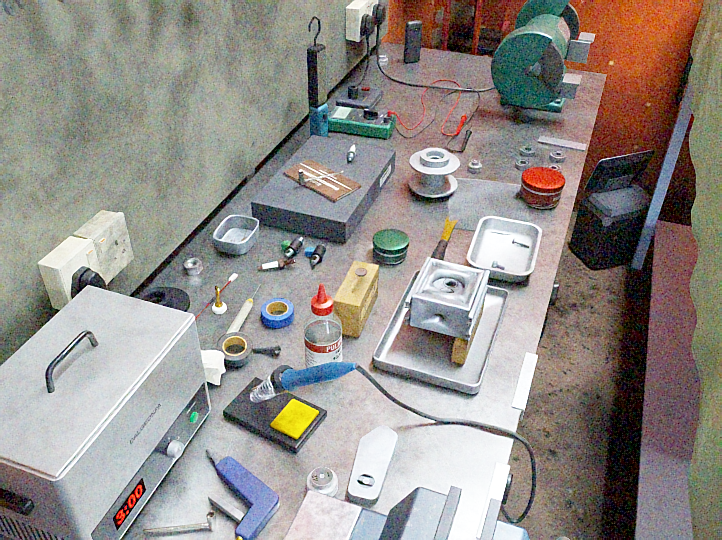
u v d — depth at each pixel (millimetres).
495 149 1658
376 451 961
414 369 1070
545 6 1871
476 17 2164
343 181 1428
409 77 1981
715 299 1072
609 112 2780
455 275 1121
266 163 1597
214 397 1052
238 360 1087
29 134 896
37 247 955
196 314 1196
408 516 719
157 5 1080
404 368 1075
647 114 2732
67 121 954
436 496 737
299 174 1398
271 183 1434
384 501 916
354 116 1709
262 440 991
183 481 937
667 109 2694
